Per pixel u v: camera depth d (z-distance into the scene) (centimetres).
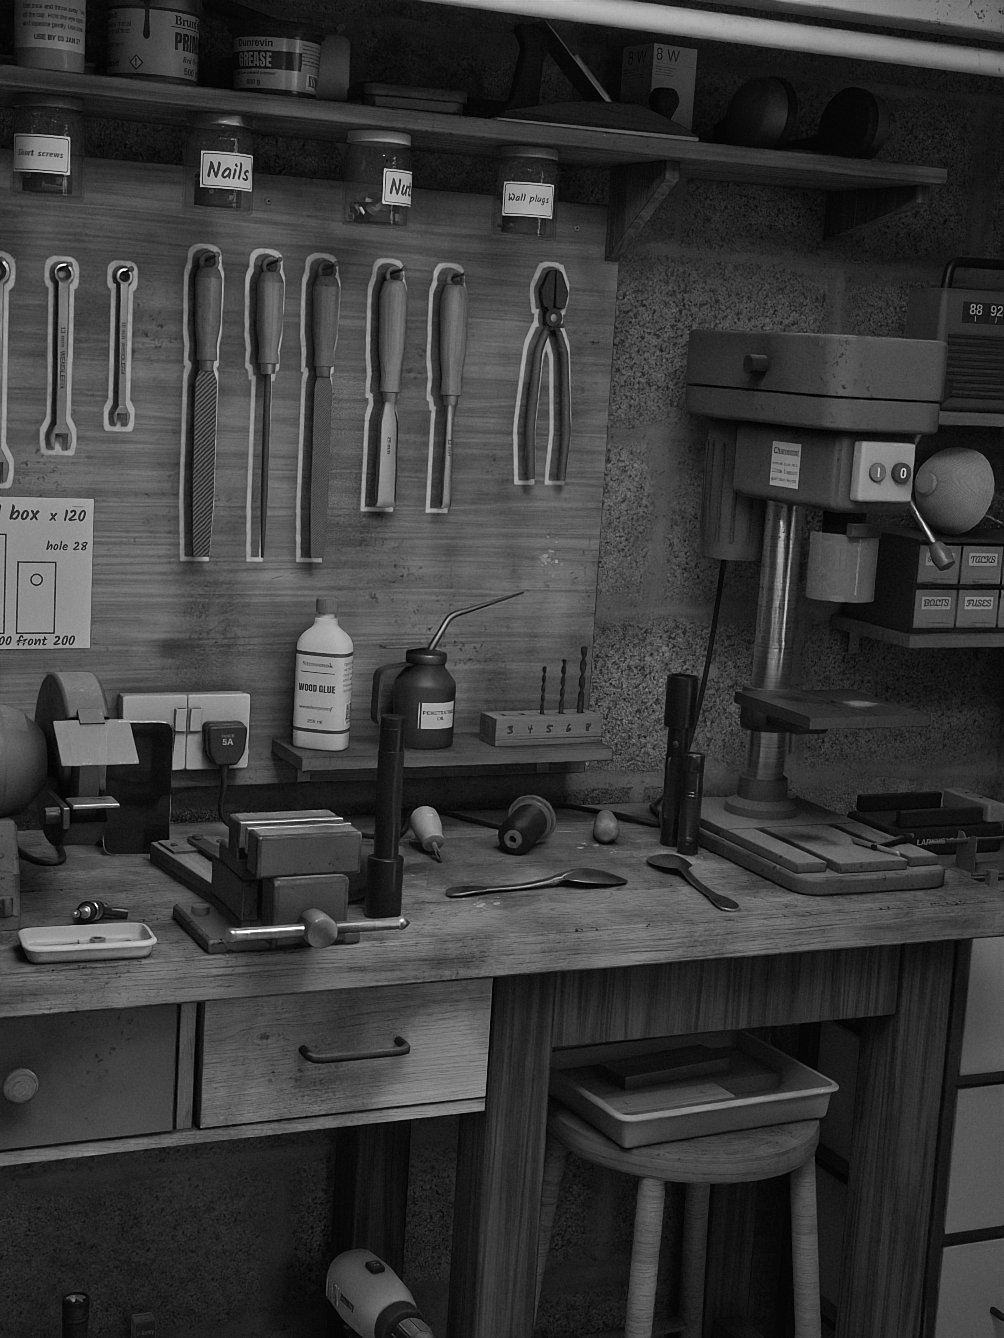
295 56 209.4
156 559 227.3
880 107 240.8
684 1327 250.6
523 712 243.5
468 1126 213.4
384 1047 202.8
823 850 229.4
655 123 226.6
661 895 218.5
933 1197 247.6
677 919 209.7
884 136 241.8
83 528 223.2
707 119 252.6
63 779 198.0
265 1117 198.8
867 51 207.5
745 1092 233.7
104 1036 190.6
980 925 225.1
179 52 206.6
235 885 192.4
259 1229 253.0
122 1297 246.9
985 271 273.4
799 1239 226.9
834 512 228.3
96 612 225.5
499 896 214.2
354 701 240.0
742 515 245.2
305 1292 257.1
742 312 259.3
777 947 214.4
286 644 235.3
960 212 270.3
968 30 211.4
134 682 228.6
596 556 250.0
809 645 272.0
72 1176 241.6
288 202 226.7
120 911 197.8
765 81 235.6
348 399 233.4
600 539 256.5
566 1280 272.8
